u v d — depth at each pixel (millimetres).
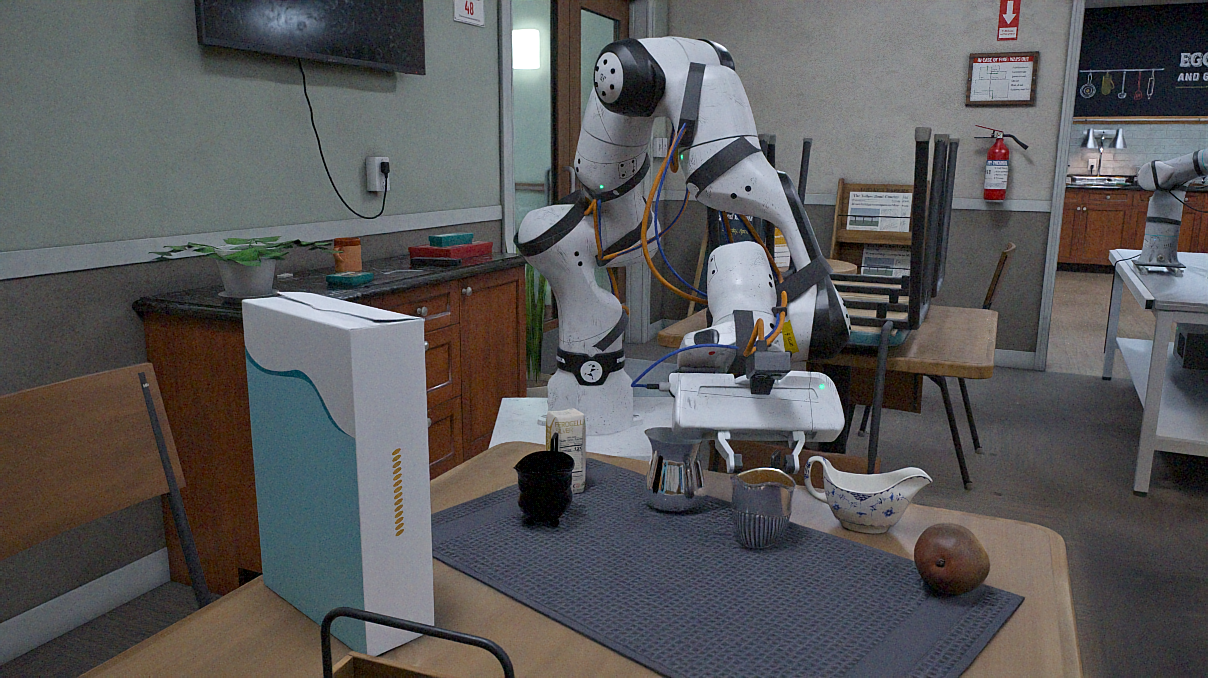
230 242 2289
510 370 3300
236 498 2241
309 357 729
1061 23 4566
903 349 1952
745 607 824
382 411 709
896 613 815
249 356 811
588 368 1470
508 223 3864
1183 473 3308
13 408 1128
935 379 3128
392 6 2929
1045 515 2909
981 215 4892
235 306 2134
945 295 5047
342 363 693
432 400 2841
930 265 2082
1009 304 4914
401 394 721
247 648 754
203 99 2379
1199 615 2274
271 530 831
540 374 3824
